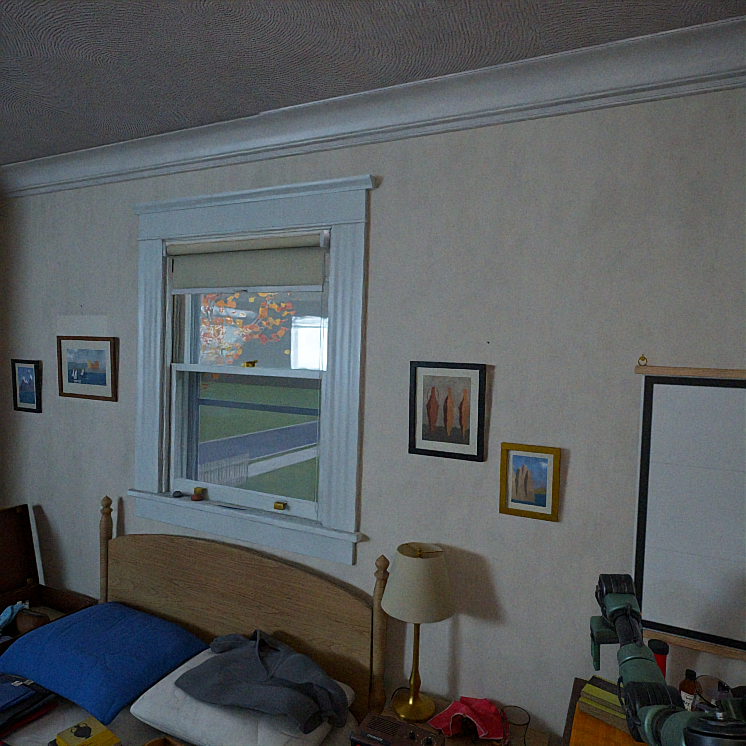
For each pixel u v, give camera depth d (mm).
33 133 2268
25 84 1835
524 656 1731
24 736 1706
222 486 2327
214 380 2332
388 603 1703
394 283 1905
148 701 1750
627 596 1241
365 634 1902
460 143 1792
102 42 1562
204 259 2297
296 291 2088
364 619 1902
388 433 1926
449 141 1808
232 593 2160
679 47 1449
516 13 1366
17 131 2252
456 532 1822
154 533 2441
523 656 1733
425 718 1713
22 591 2629
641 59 1501
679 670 1541
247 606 2128
